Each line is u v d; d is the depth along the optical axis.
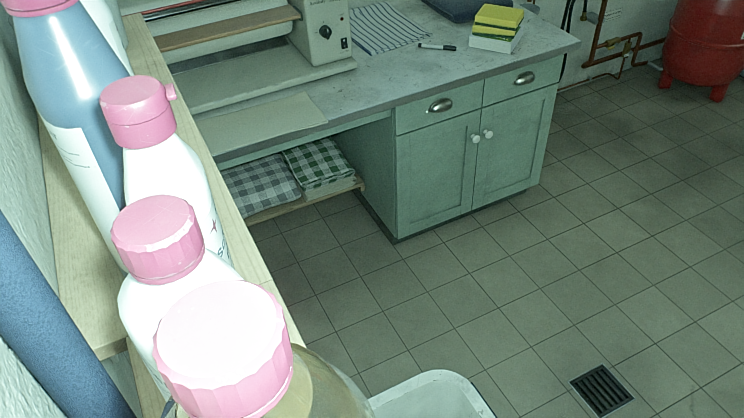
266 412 0.159
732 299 2.222
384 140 2.145
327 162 2.472
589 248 2.444
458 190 2.395
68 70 0.361
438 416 1.143
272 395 0.157
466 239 2.511
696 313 2.181
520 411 1.922
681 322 2.154
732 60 2.983
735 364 2.018
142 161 0.316
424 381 1.074
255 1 1.902
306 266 2.432
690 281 2.294
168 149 0.321
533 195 2.702
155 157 0.317
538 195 2.701
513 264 2.395
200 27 1.811
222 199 0.579
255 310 0.156
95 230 0.553
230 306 0.157
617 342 2.102
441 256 2.444
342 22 1.910
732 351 2.056
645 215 2.576
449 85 1.956
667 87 3.320
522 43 2.125
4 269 0.288
